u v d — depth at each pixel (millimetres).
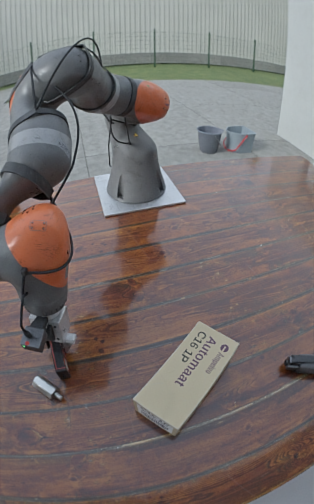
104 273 816
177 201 1073
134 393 548
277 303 720
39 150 454
